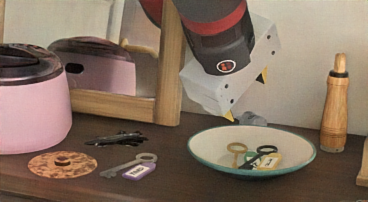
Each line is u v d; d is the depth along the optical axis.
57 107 1.102
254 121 1.156
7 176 1.021
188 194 0.971
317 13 1.170
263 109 1.243
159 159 1.076
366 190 0.985
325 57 1.184
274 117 1.240
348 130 1.202
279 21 1.195
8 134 1.069
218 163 1.050
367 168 0.991
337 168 1.052
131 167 1.049
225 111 1.045
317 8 1.168
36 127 1.080
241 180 1.013
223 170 0.974
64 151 1.095
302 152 1.045
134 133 1.135
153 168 1.039
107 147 1.116
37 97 1.075
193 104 1.285
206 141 1.081
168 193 0.973
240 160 1.060
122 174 1.027
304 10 1.176
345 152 1.106
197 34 0.977
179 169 1.045
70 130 1.179
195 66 1.043
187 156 1.088
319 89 1.201
